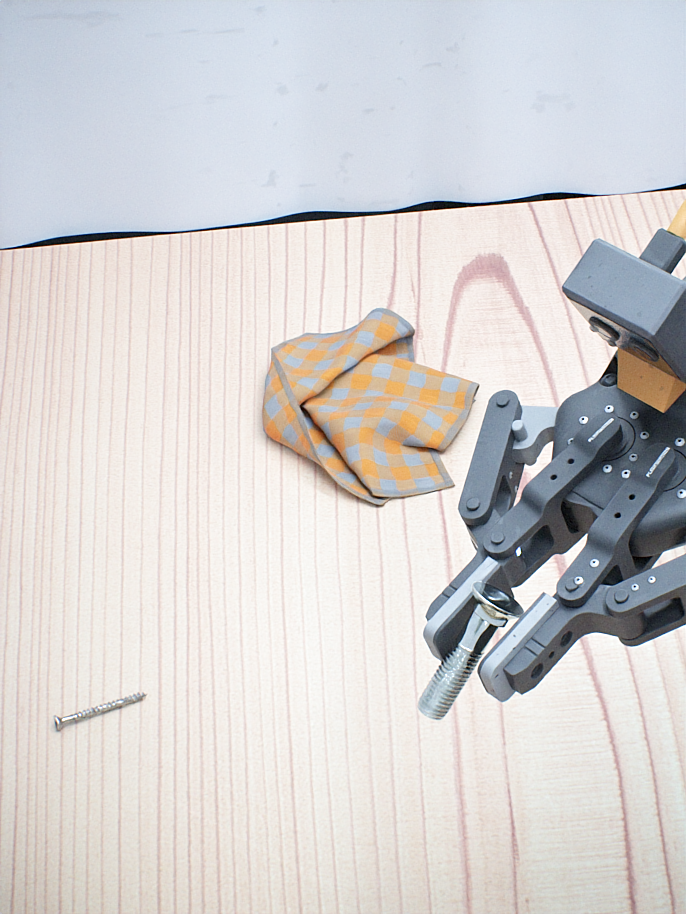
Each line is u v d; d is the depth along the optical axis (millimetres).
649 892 956
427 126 1380
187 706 1054
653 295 720
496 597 757
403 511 1169
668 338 723
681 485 770
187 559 1141
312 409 1222
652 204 1409
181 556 1143
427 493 1181
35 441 1223
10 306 1330
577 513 784
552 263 1356
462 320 1309
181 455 1211
